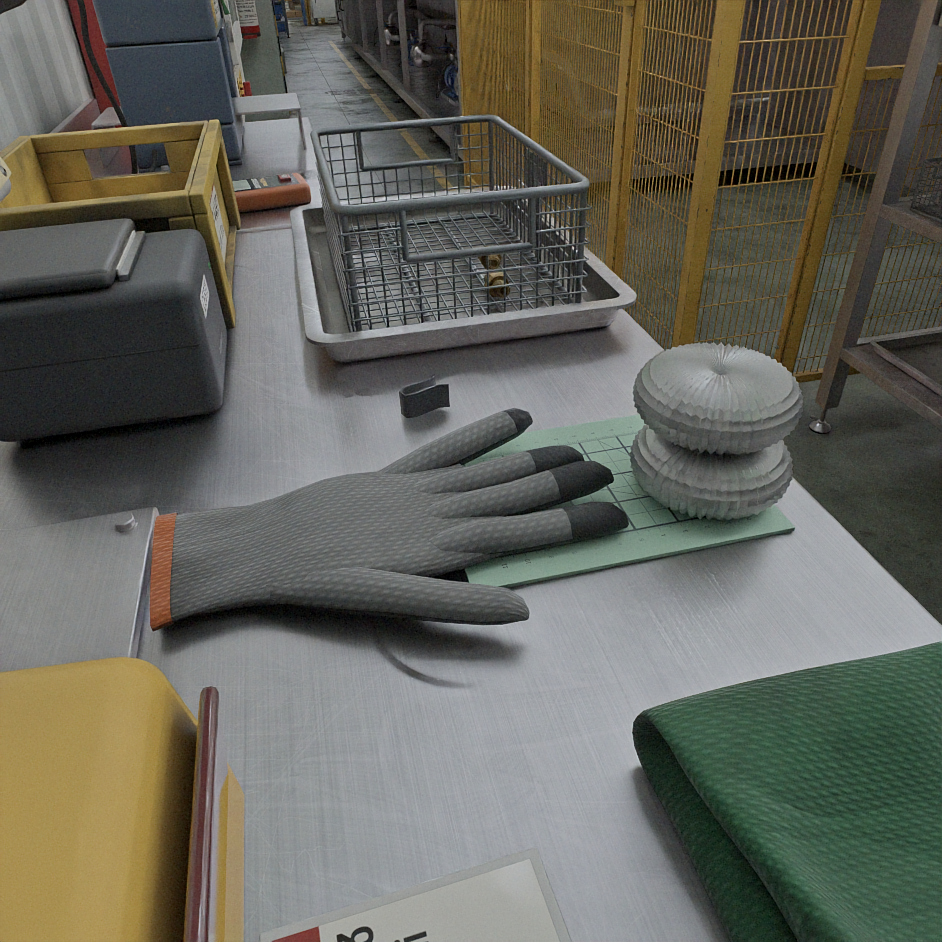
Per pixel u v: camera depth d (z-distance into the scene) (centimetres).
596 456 46.0
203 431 50.3
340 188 434.4
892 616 35.0
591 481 40.7
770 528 40.0
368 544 36.9
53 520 42.9
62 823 8.1
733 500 38.3
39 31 114.4
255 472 46.2
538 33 262.5
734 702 26.7
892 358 182.9
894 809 25.8
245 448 48.4
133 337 46.5
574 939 24.2
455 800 28.2
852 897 23.1
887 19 365.3
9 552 39.5
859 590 36.5
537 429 49.3
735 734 25.4
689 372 38.9
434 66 707.0
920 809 26.0
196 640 35.1
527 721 31.0
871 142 389.6
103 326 45.7
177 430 50.5
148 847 8.4
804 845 23.5
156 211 54.7
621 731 30.5
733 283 300.5
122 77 101.9
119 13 97.8
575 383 54.1
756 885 23.1
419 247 76.2
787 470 40.0
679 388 37.9
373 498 39.9
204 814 8.8
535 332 59.7
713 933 24.2
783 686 27.6
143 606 36.6
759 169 442.5
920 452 200.9
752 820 22.8
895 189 170.7
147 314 45.9
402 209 53.7
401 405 50.6
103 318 45.4
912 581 161.6
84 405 48.2
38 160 75.3
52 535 40.5
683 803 26.2
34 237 50.0
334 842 27.0
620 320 62.7
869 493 187.1
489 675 33.0
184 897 8.8
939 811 26.1
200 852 8.4
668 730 25.9
